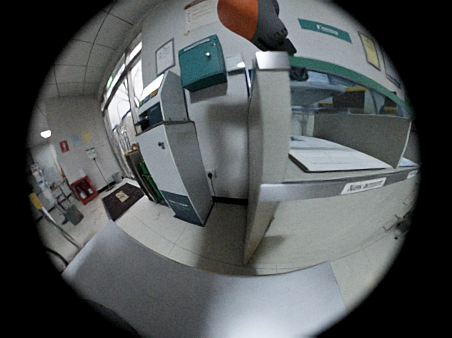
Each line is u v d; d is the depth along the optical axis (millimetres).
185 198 575
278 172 72
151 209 885
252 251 186
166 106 388
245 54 332
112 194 1157
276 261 239
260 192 82
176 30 260
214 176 766
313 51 178
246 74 385
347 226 72
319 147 128
